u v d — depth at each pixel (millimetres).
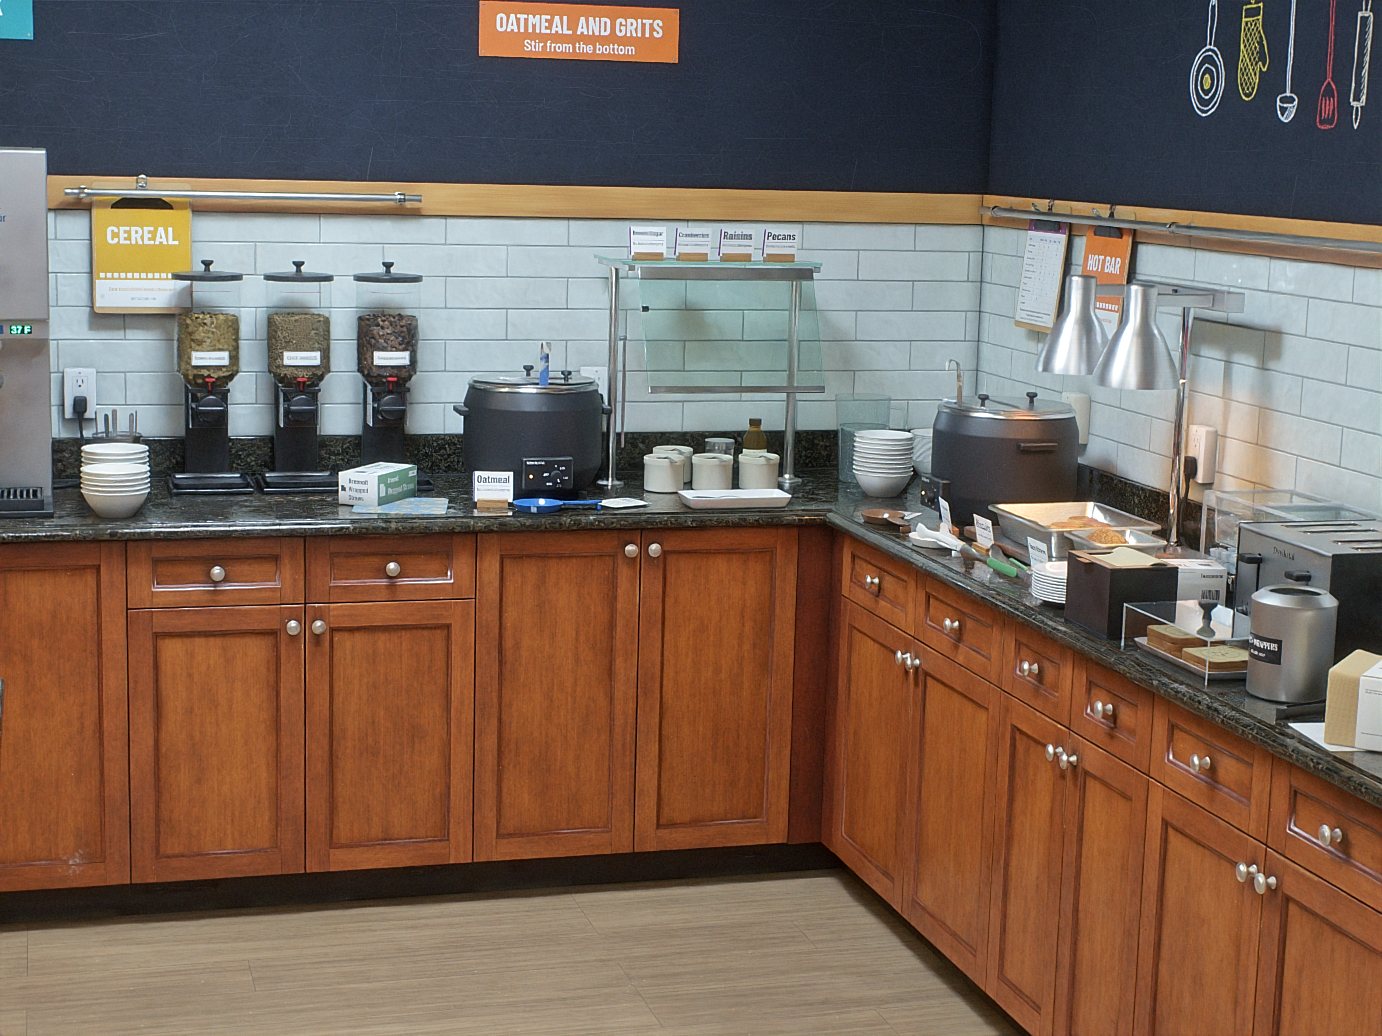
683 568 5186
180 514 4933
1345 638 3680
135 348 5358
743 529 5202
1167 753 3708
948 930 4632
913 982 4779
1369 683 3224
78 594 4822
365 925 5032
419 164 5476
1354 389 4249
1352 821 3195
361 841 5085
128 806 4920
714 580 5212
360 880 5186
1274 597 3505
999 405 5041
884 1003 4658
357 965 4790
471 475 5329
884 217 5803
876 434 5514
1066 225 5377
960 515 5040
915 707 4777
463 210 5504
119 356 5351
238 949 4864
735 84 5658
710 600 5217
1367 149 4205
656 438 5734
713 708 5264
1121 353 4434
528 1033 4453
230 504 5081
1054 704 4117
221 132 5336
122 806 4917
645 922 5100
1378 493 4179
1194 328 4833
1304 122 4412
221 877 5004
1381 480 4169
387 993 4640
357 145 5428
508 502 5211
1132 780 3826
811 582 5275
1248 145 4617
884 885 4977
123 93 5261
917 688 4764
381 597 4996
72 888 5007
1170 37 4925
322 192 5404
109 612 4839
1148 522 4690
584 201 5582
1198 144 4816
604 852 5242
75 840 4908
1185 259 4865
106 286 5276
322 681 4991
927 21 5768
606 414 5365
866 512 5121
